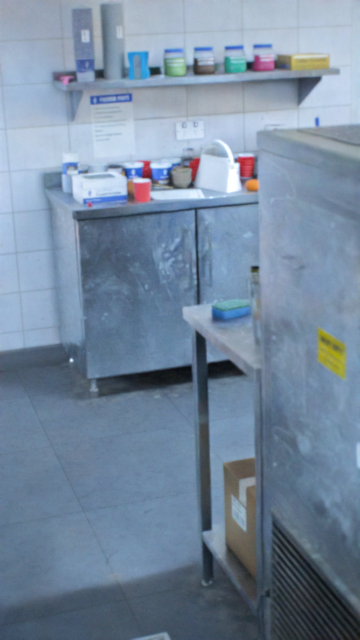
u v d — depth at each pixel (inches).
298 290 80.18
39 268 195.28
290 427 85.44
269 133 82.53
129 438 164.45
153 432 166.43
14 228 191.65
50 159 190.14
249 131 200.72
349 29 201.26
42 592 121.52
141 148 194.94
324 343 76.61
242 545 110.57
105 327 175.80
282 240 82.06
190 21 191.07
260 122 200.90
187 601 118.55
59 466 155.24
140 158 195.42
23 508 142.43
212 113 197.36
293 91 201.24
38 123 187.62
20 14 181.32
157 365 180.82
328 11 198.88
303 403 82.06
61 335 197.70
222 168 178.87
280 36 197.29
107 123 191.56
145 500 143.43
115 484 148.63
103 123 191.33
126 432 166.83
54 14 183.12
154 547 130.78
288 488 87.97
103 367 177.74
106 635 112.65
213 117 197.65
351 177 69.68
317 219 75.10
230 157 177.60
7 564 128.02
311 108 203.40
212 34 193.05
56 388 187.60
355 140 75.11
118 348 177.62
